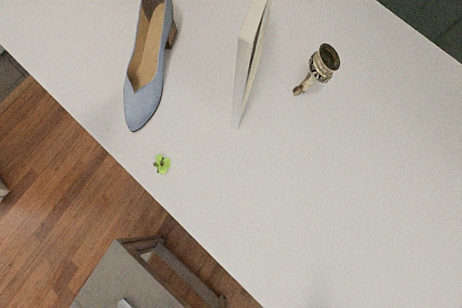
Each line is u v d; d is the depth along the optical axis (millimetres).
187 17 486
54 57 432
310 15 522
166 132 414
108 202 1053
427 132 469
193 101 436
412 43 529
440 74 513
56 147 1096
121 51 449
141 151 400
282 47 490
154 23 434
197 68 456
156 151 403
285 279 368
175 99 433
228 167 408
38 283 943
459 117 487
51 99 1157
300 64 483
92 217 1030
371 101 476
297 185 412
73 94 416
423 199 428
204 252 1037
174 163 400
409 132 465
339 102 467
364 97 476
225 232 378
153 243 839
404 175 438
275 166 417
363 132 454
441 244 409
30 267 956
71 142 1110
